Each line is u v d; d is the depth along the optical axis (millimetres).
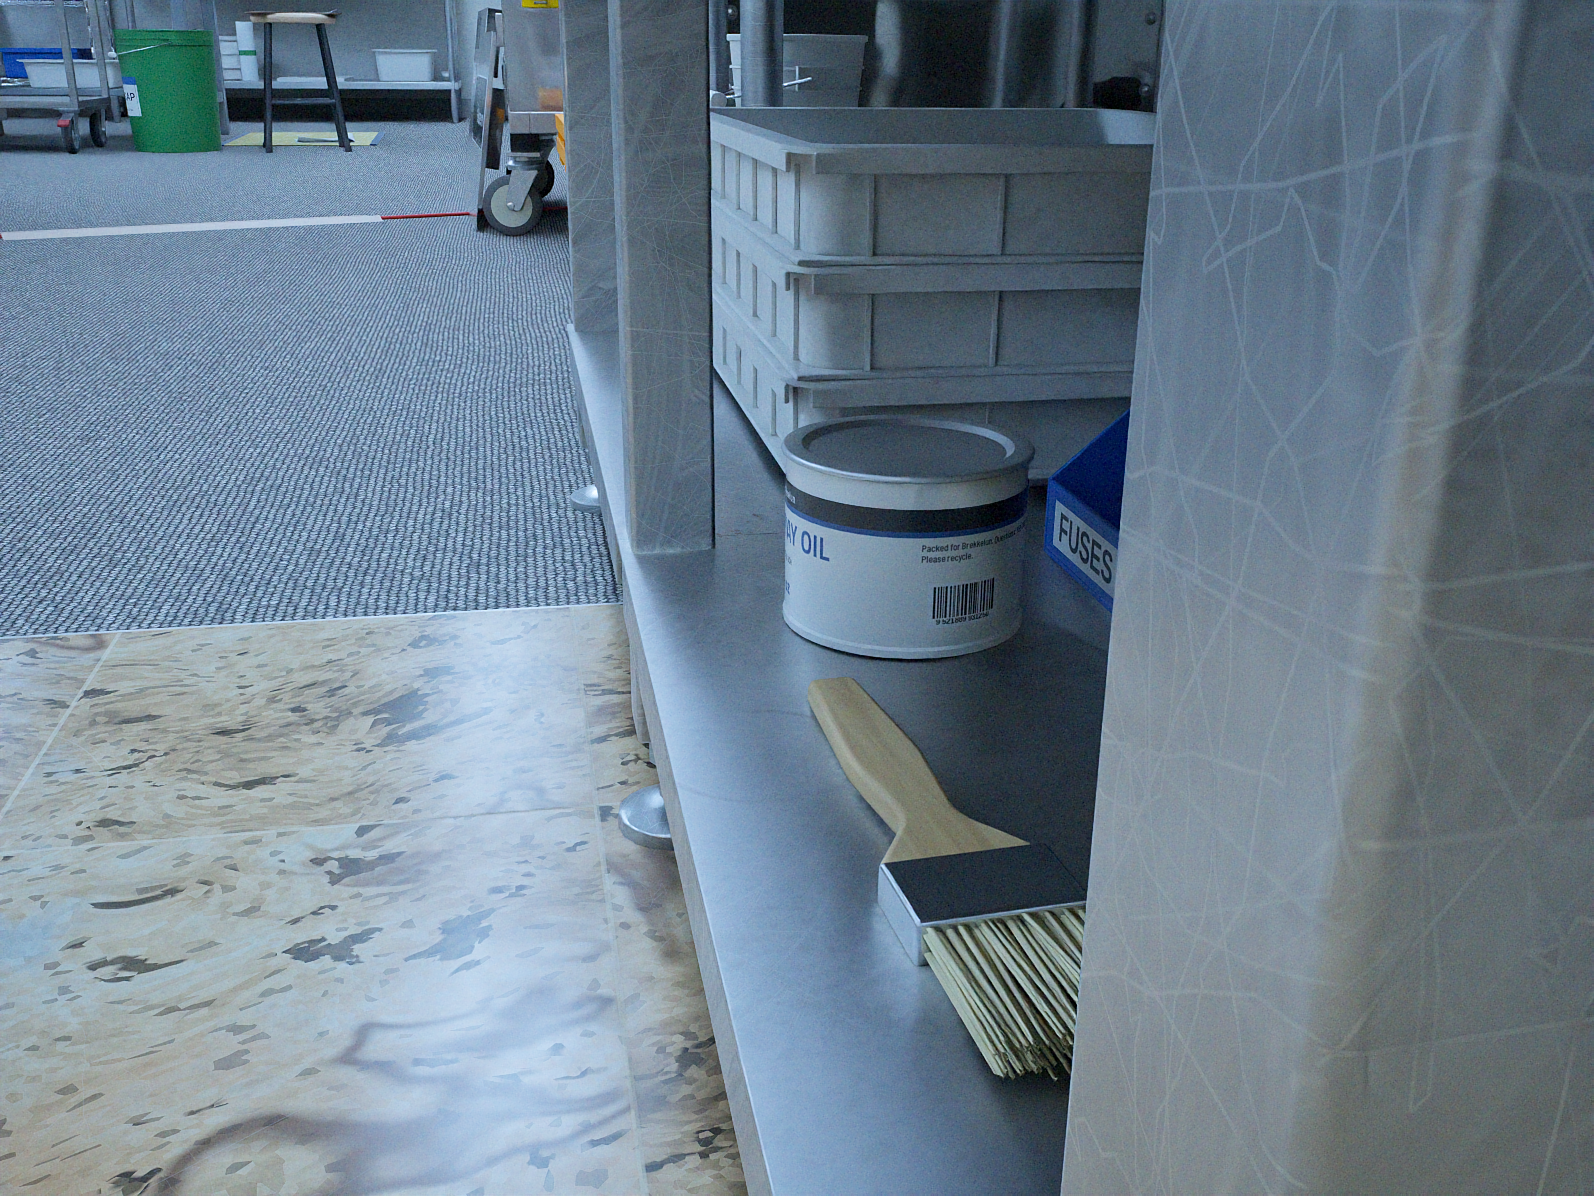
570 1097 570
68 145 5266
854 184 729
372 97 8238
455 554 1176
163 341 2003
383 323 2149
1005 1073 338
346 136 5552
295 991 632
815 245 744
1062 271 751
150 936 670
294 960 653
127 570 1133
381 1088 574
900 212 738
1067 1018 344
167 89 5349
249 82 7450
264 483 1361
